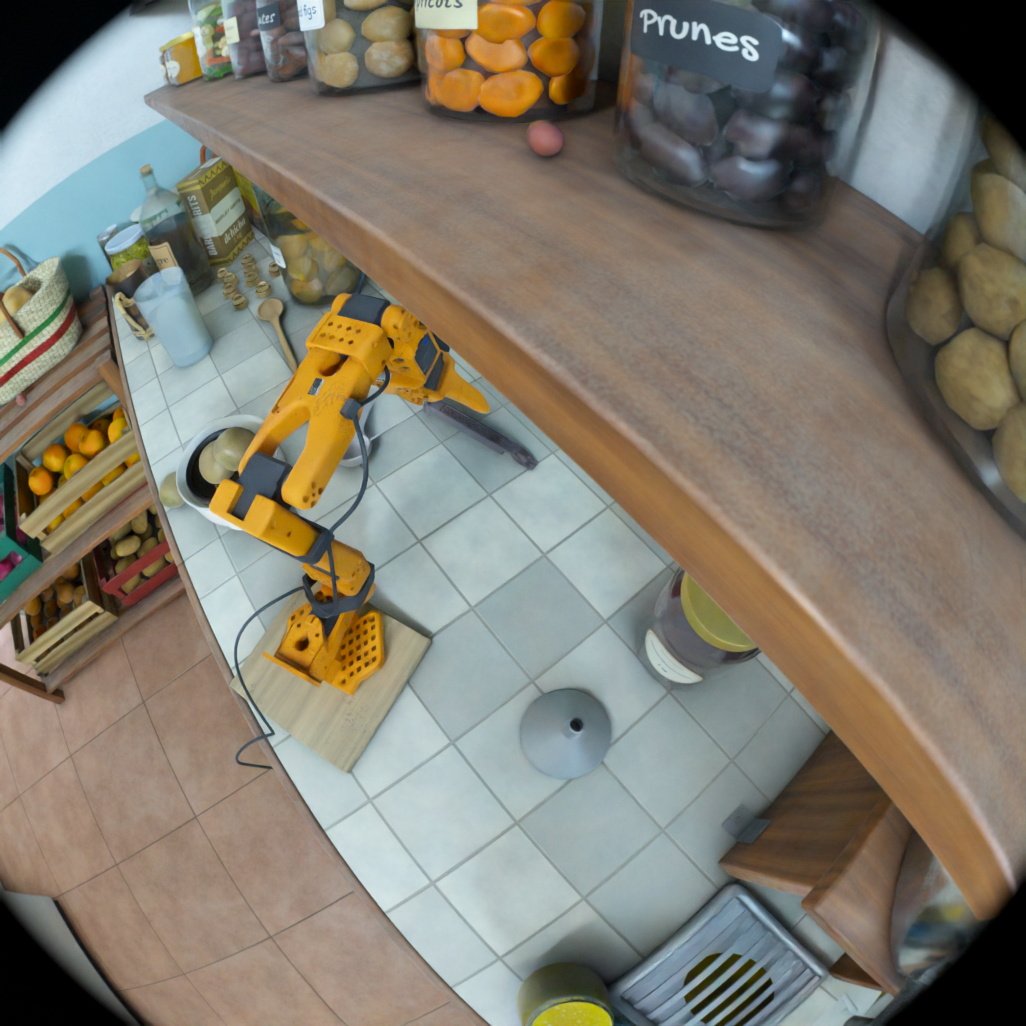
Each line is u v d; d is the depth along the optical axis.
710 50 0.107
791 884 0.263
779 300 0.140
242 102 0.310
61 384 0.771
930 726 0.075
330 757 0.434
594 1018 0.250
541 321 0.129
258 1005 0.811
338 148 0.206
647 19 0.113
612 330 0.128
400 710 0.472
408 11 0.216
